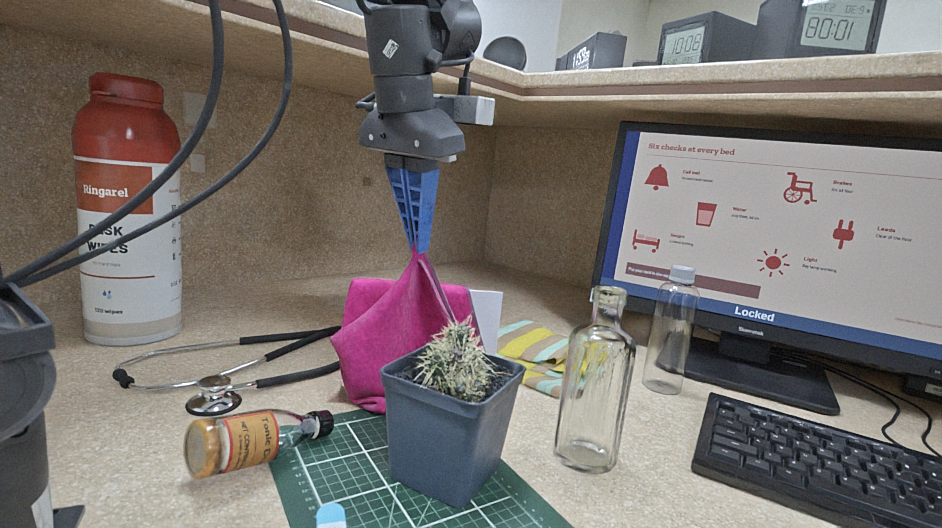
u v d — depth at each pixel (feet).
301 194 3.031
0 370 0.767
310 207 3.093
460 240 4.147
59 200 2.204
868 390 2.263
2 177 2.056
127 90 1.743
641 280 2.389
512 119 3.560
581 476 1.379
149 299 1.884
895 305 1.953
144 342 1.904
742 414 1.712
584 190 3.670
